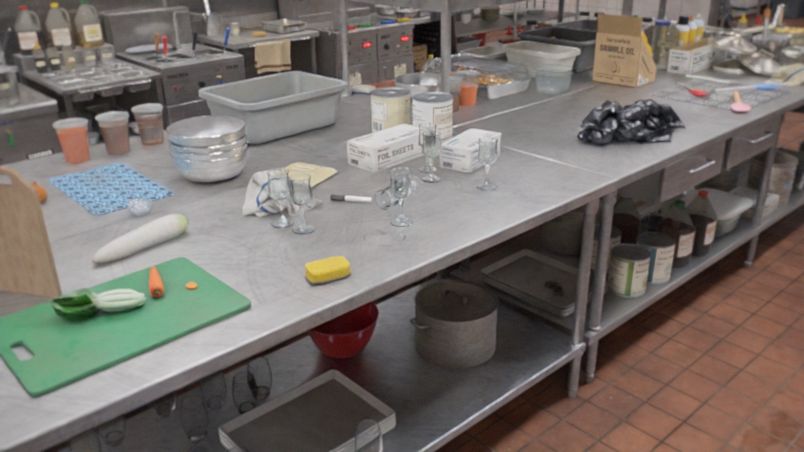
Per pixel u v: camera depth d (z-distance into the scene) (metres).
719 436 2.578
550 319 2.856
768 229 4.194
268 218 2.164
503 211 2.182
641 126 2.765
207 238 2.039
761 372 2.923
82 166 2.639
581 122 3.058
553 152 2.694
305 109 2.925
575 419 2.676
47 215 2.215
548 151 2.706
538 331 2.775
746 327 3.234
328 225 2.108
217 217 2.178
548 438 2.583
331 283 1.781
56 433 1.309
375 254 1.926
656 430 2.613
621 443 2.553
